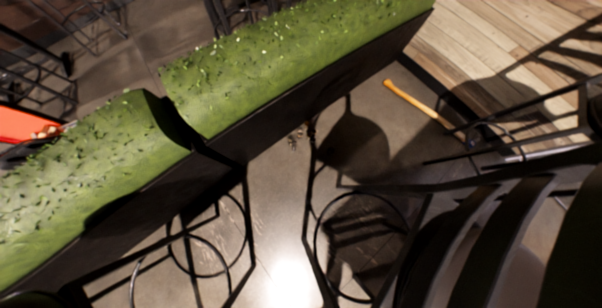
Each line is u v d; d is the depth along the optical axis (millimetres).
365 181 1023
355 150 1091
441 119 1158
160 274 813
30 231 326
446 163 1080
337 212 957
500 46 789
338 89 997
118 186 431
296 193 987
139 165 434
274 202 966
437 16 953
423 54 1178
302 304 797
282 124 865
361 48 733
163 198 628
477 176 237
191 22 1505
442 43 1028
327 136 1119
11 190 333
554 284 75
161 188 560
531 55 703
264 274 839
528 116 853
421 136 1143
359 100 1228
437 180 1038
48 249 391
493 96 960
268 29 548
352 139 1117
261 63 504
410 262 274
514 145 588
